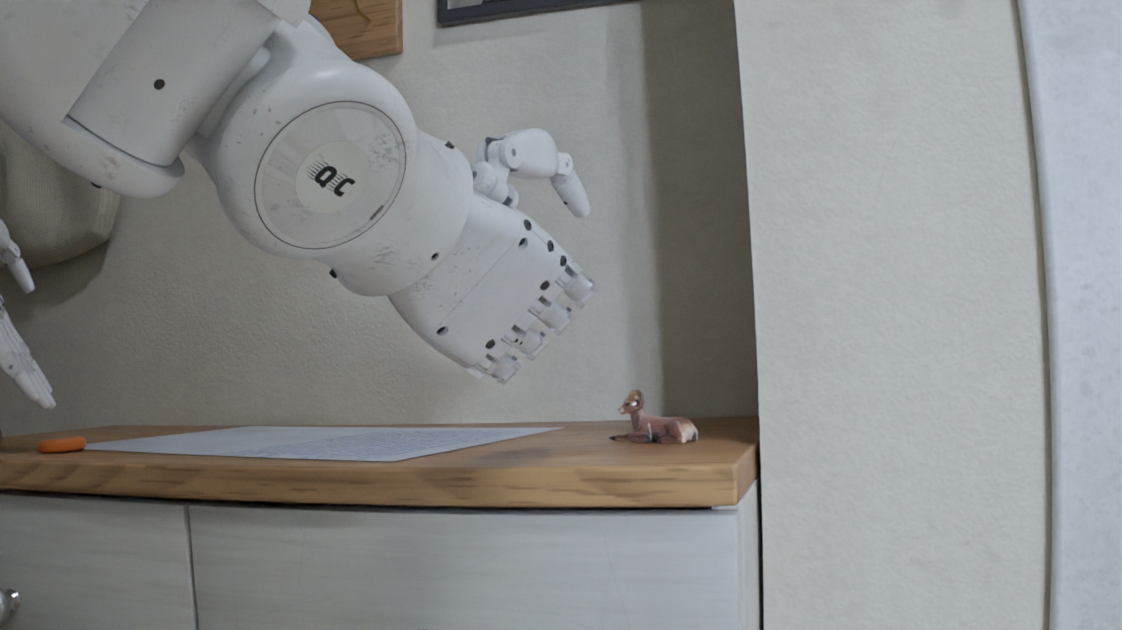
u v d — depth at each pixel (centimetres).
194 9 30.5
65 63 28.3
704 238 86.2
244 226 35.1
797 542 59.3
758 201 60.2
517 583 55.4
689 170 86.6
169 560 62.2
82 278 105.6
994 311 56.1
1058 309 53.7
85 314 105.4
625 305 88.1
